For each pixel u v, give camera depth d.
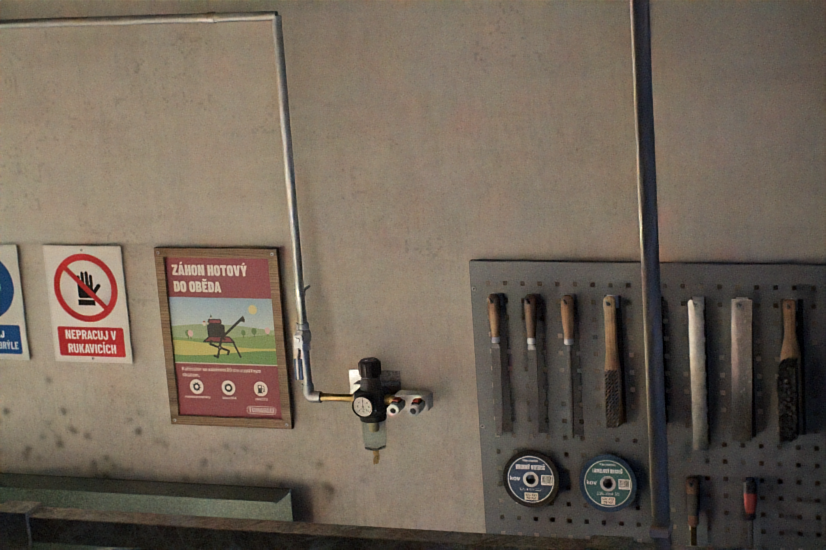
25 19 4.433
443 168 4.260
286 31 4.301
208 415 4.575
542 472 4.287
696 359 4.113
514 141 4.193
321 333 4.450
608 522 4.300
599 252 4.192
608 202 4.159
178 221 4.499
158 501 4.597
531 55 4.135
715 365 4.136
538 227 4.222
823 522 4.142
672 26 4.024
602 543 1.899
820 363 4.062
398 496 4.487
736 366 4.083
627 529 4.290
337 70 4.284
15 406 4.764
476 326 4.289
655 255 1.716
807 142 3.993
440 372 4.379
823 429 4.094
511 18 4.130
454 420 4.396
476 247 4.279
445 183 4.267
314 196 4.374
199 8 4.354
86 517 2.083
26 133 4.572
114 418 4.681
